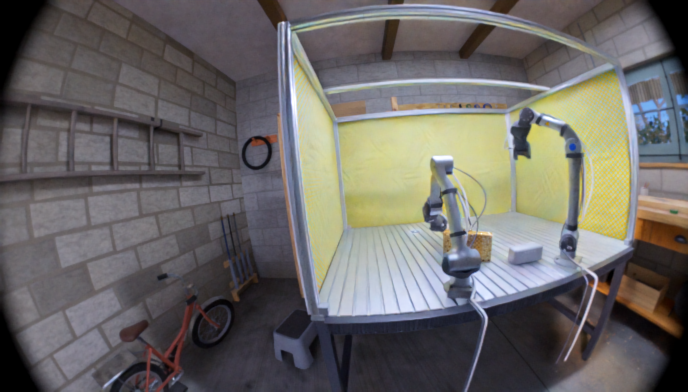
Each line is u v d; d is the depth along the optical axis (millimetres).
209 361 925
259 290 1924
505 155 1298
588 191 637
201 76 1425
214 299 1093
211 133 1630
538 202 1052
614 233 466
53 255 316
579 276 384
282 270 2187
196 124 1427
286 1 1017
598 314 648
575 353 525
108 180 683
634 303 383
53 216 342
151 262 931
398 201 1430
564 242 462
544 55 1268
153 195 1009
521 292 435
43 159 278
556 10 721
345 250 1019
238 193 2044
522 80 1657
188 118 1328
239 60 1608
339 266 828
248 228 2170
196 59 1322
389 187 1425
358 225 1481
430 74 1786
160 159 1072
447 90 1789
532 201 1113
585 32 666
